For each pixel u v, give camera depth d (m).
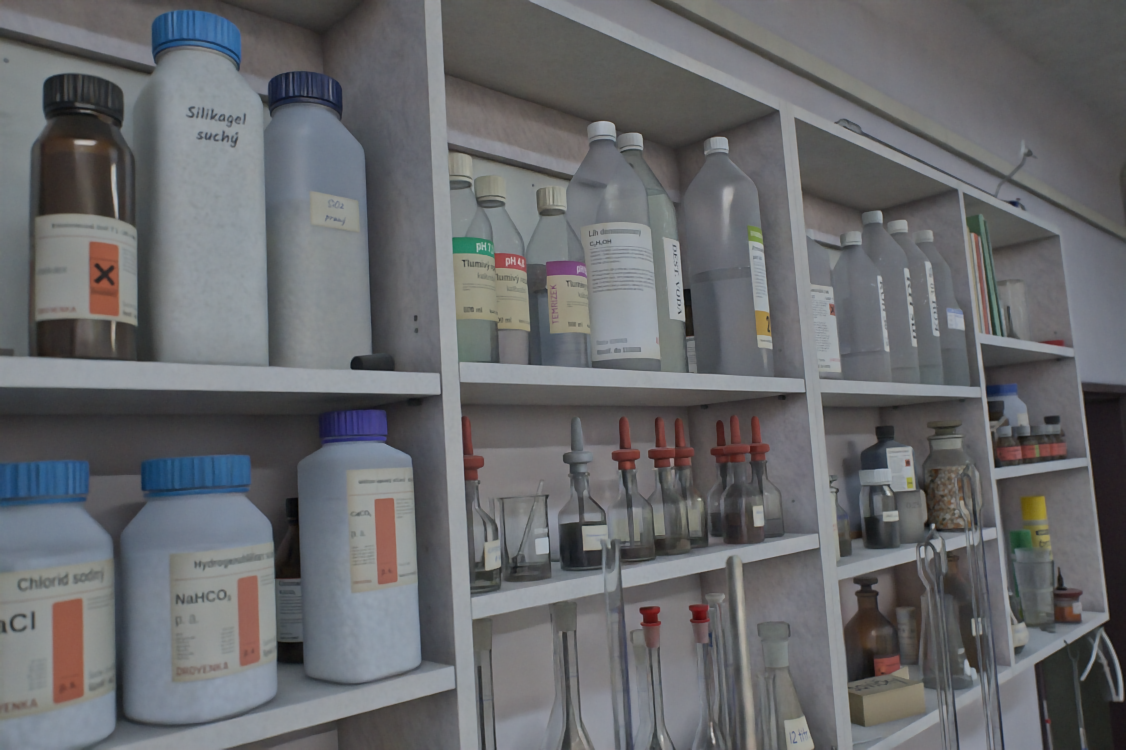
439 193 0.774
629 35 0.991
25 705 0.512
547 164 1.134
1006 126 2.485
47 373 0.542
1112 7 2.158
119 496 0.747
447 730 0.733
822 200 1.633
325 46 0.916
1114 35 2.311
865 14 1.914
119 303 0.594
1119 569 3.005
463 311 0.788
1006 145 2.464
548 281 0.907
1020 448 1.749
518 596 0.782
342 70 0.889
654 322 0.978
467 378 0.772
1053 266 2.048
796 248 1.190
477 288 0.795
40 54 0.741
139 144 0.671
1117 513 3.015
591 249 0.967
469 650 0.737
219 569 0.601
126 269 0.603
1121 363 3.043
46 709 0.519
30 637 0.518
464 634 0.736
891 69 1.973
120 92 0.626
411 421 0.783
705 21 1.443
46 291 0.574
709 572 1.266
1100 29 2.273
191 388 0.603
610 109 1.167
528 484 1.071
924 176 1.538
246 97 0.683
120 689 0.707
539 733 1.036
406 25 0.808
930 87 2.122
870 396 1.356
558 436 1.116
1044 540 1.956
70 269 0.576
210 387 0.613
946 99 2.186
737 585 0.609
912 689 1.299
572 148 1.171
